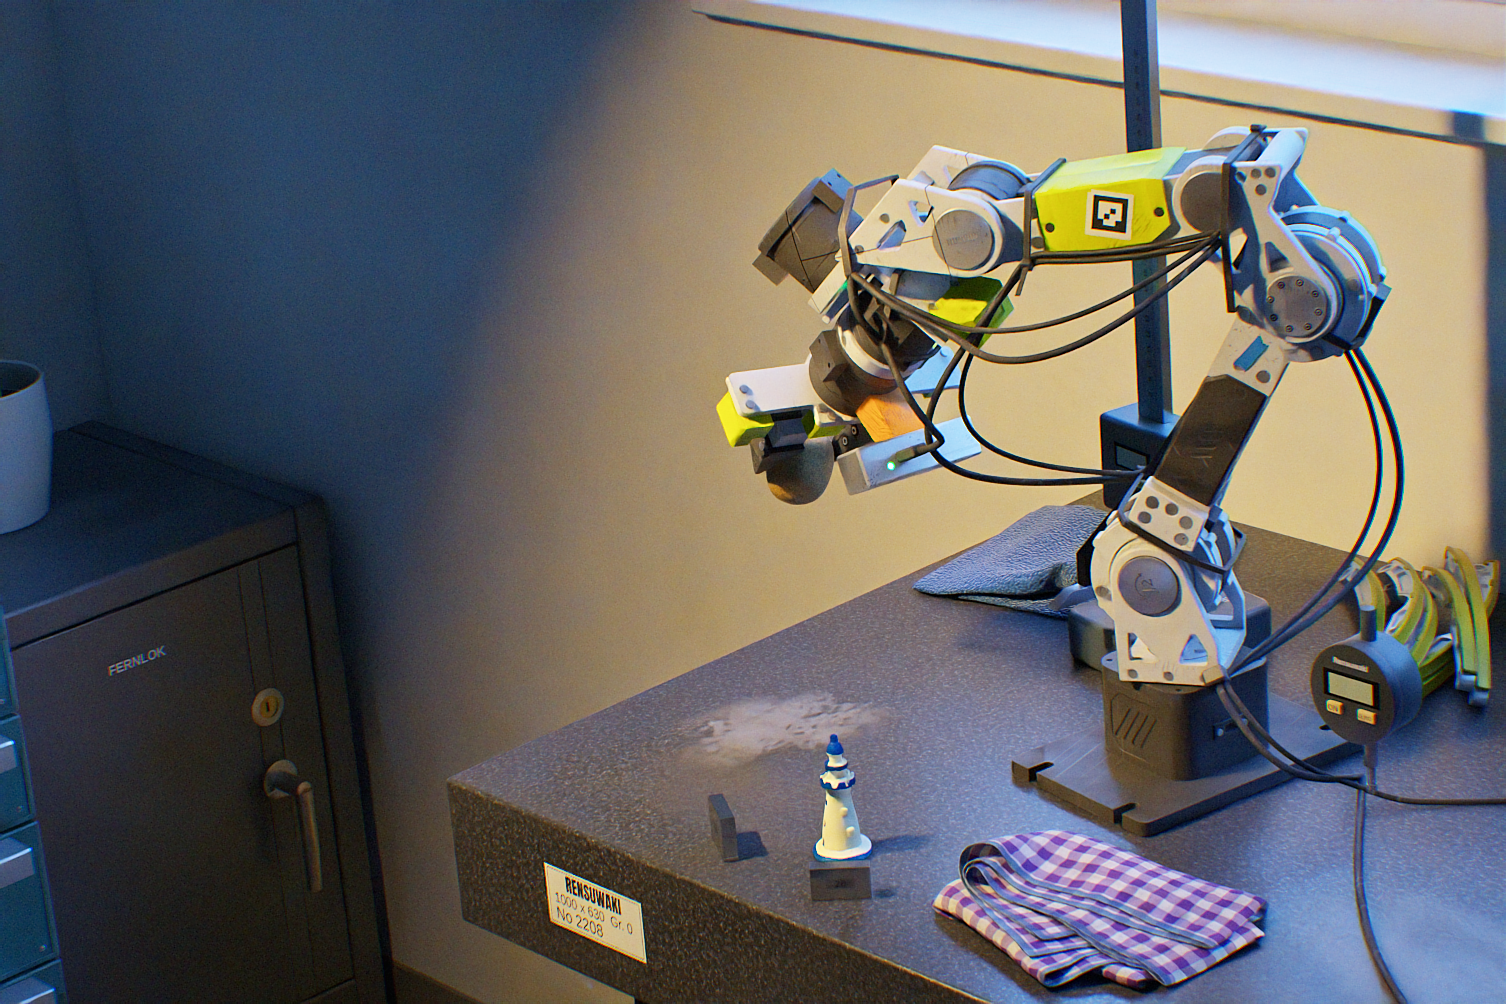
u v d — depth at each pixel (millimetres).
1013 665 2389
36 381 3438
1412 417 2505
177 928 3470
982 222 2103
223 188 3516
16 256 3681
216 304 3587
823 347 2200
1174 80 2539
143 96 3572
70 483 3575
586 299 3147
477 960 3595
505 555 3352
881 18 2741
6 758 3010
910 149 2793
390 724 3583
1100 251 2080
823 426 2229
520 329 3231
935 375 2278
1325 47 2548
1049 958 1985
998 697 2342
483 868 2292
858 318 2137
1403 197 2453
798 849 2158
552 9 3062
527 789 2268
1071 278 2707
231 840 3493
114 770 3380
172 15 3491
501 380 3275
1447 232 2435
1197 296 2618
